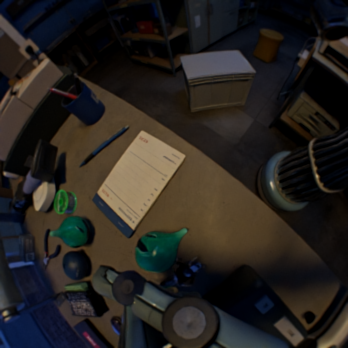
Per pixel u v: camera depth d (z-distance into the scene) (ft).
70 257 0.611
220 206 0.655
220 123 4.007
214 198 0.670
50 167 0.738
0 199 2.826
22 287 4.138
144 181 0.725
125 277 0.191
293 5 3.854
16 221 0.853
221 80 3.005
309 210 2.872
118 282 0.184
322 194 1.569
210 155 3.833
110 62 6.360
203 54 3.136
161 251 0.488
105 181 0.773
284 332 0.257
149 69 5.324
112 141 0.876
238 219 0.623
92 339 0.515
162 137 0.805
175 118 4.345
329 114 1.966
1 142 0.640
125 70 5.706
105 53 7.002
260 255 0.556
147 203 0.693
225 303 0.381
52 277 0.737
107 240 0.724
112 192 0.748
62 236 0.558
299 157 1.858
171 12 3.186
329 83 2.043
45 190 0.763
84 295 0.571
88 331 0.537
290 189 2.122
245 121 3.867
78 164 0.900
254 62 4.411
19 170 0.905
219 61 2.956
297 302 0.425
